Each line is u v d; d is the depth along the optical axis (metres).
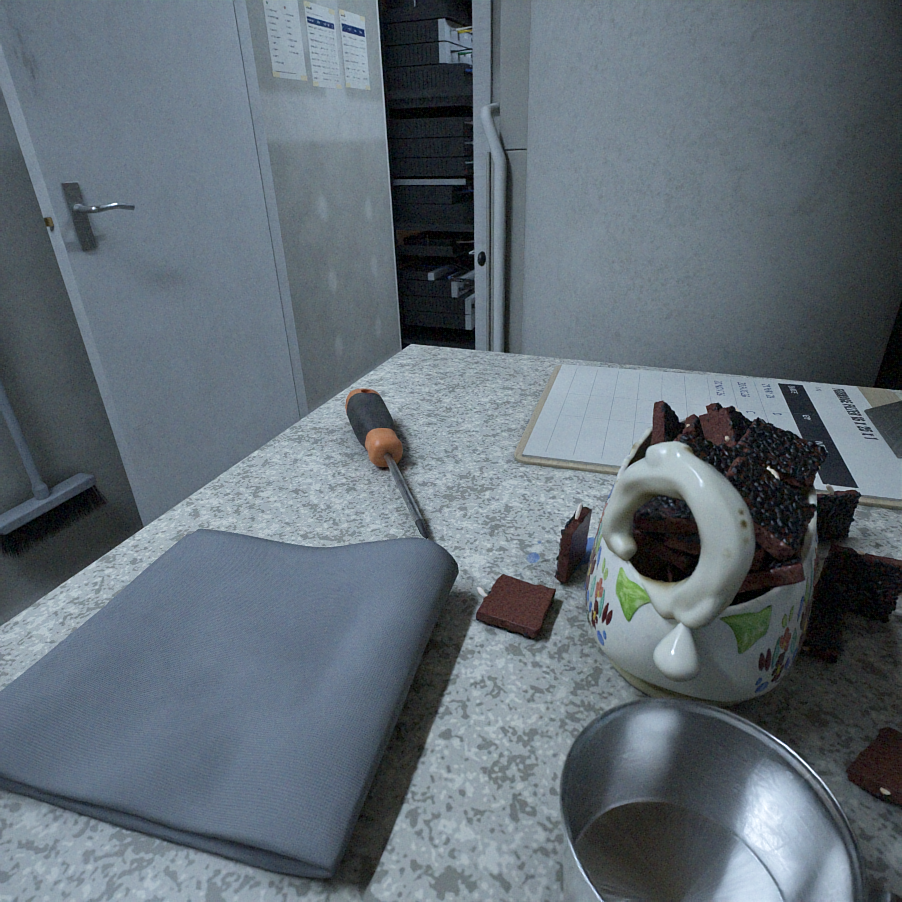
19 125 1.297
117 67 1.475
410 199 3.203
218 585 0.323
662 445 0.193
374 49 2.778
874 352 0.726
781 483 0.235
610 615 0.230
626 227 0.666
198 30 1.695
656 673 0.220
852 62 0.545
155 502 1.777
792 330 0.661
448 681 0.278
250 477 0.454
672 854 0.207
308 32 2.329
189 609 0.308
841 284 0.646
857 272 0.644
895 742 0.236
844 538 0.366
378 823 0.221
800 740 0.246
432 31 2.808
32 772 0.231
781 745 0.188
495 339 1.397
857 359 0.709
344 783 0.212
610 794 0.218
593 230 0.696
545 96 0.711
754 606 0.204
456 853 0.211
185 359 1.814
